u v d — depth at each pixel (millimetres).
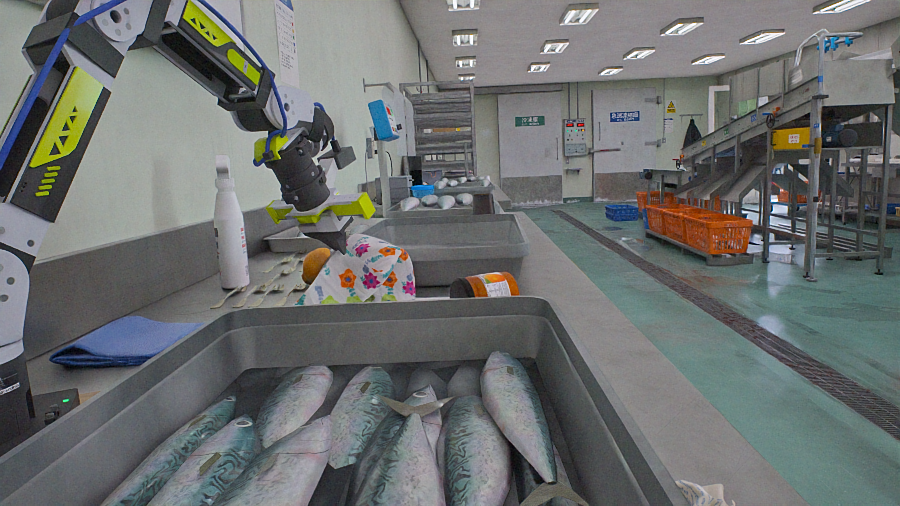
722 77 11957
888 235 6435
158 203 1098
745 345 3131
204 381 542
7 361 437
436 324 631
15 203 451
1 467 309
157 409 461
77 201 867
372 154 3359
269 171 1720
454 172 10292
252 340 633
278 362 631
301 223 846
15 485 318
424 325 631
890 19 7065
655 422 484
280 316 636
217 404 511
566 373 480
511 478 389
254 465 386
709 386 2620
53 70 531
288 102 755
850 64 4330
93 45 508
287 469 372
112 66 529
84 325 836
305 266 1072
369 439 447
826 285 4337
